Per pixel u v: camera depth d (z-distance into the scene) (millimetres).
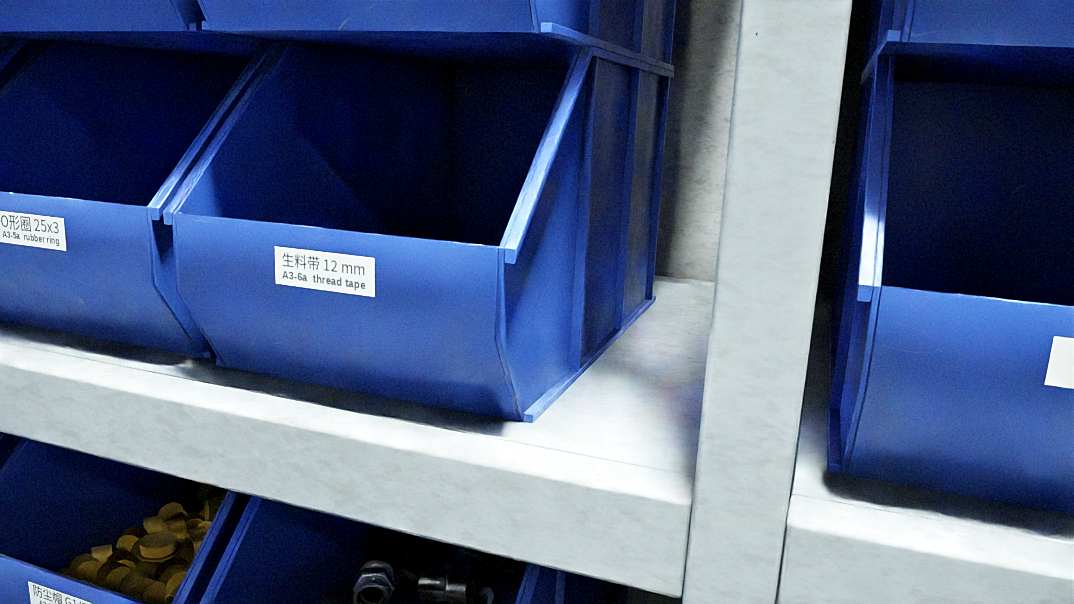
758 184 315
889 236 649
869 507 356
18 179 584
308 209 557
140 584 630
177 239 445
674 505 357
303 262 418
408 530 409
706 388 339
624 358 556
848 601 339
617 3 513
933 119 621
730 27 786
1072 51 336
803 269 316
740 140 314
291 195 537
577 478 372
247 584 541
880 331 334
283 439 424
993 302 317
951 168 624
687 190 832
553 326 467
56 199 482
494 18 391
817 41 297
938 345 327
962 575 320
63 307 527
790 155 309
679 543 360
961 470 358
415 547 689
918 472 368
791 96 304
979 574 318
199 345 510
